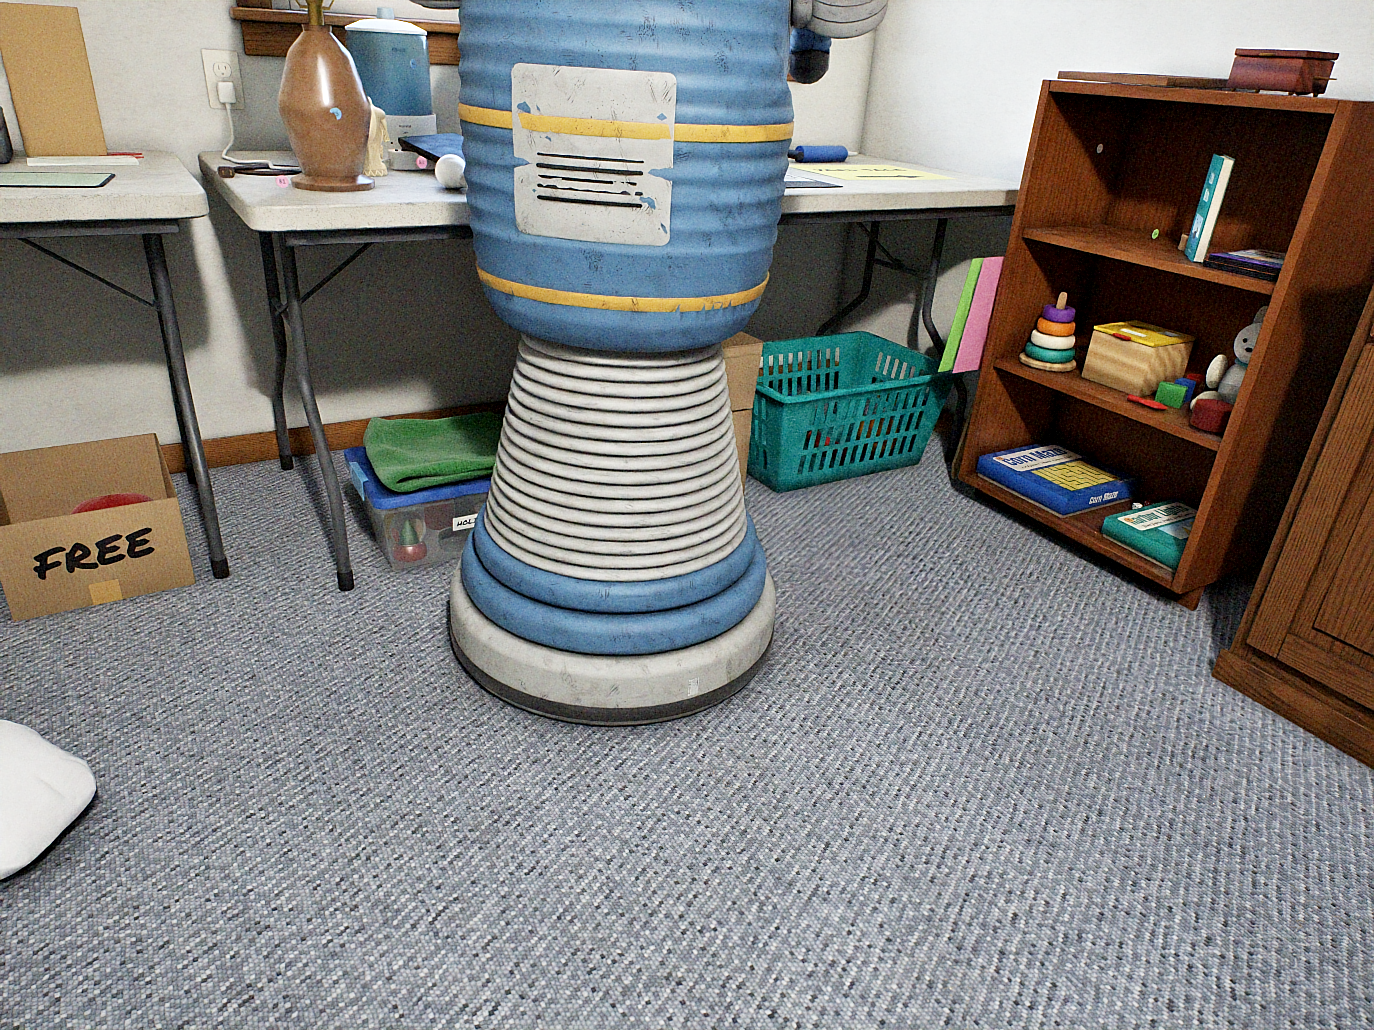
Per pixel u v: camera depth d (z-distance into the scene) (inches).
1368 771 60.09
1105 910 48.88
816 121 109.50
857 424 93.13
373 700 60.86
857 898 48.68
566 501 56.58
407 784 54.23
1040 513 85.17
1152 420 74.62
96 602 68.85
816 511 90.00
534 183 48.00
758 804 54.38
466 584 62.74
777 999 43.21
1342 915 49.47
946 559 82.72
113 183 61.16
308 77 60.15
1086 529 82.76
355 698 60.94
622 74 44.75
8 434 81.62
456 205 62.59
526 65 45.68
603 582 57.37
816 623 72.15
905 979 44.53
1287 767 59.99
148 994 41.68
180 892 46.65
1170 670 69.12
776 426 89.05
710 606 59.66
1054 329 83.62
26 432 82.24
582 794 54.30
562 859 49.90
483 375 101.80
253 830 50.49
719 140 46.86
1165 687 67.14
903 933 46.88
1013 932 47.31
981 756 59.28
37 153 70.06
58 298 79.27
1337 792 58.12
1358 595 58.74
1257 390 67.23
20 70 67.61
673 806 53.85
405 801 53.02
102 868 47.69
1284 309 64.43
